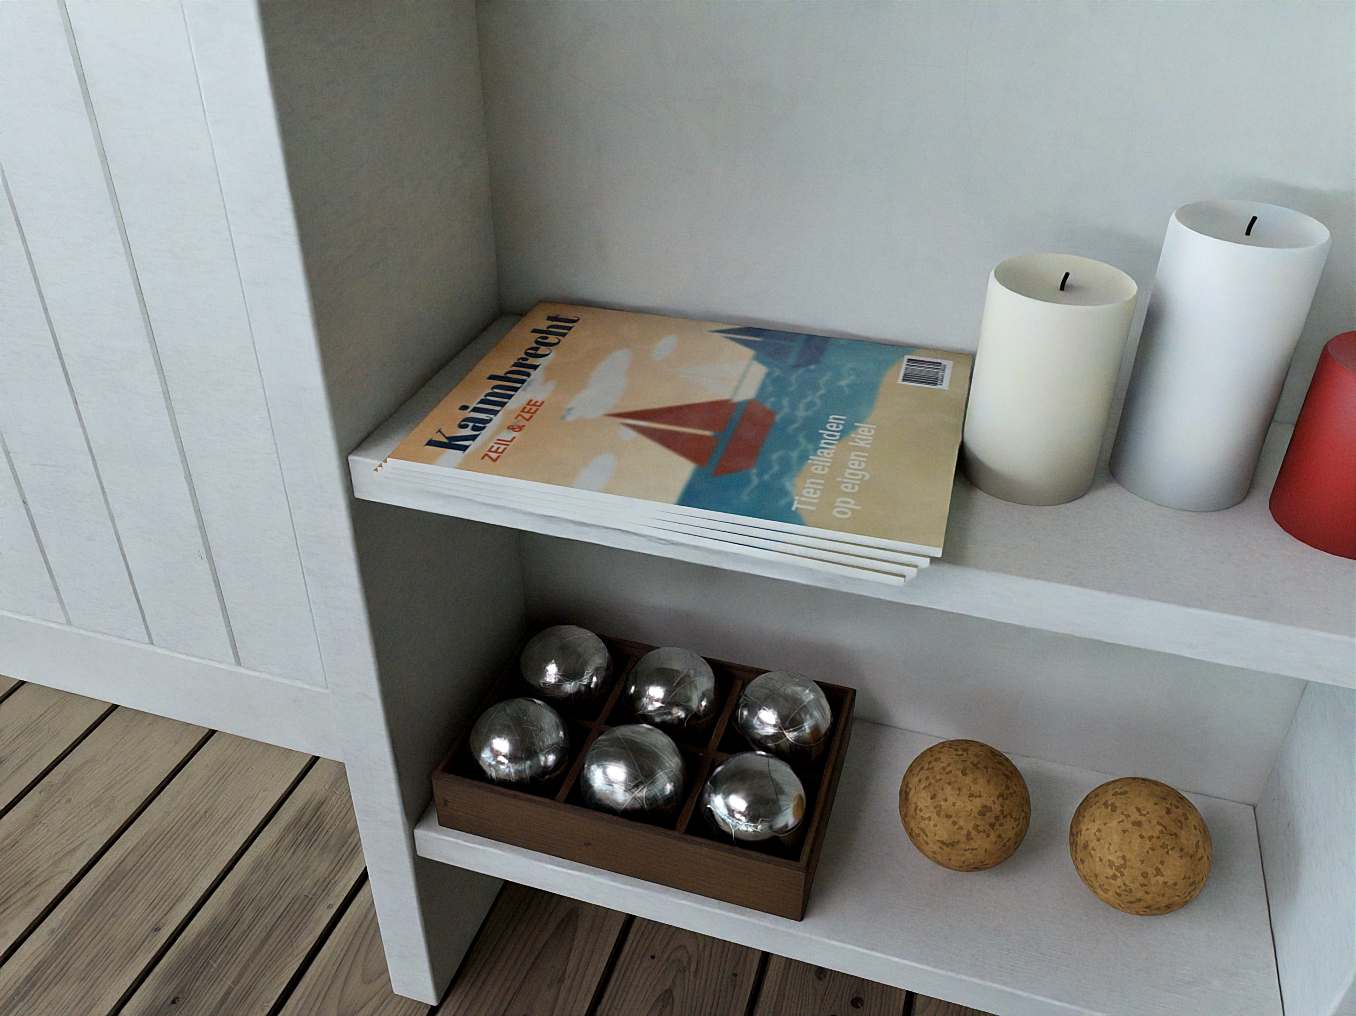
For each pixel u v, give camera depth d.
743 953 0.936
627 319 0.727
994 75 0.612
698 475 0.570
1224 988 0.690
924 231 0.668
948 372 0.668
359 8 0.564
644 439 0.600
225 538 0.997
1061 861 0.768
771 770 0.730
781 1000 0.901
